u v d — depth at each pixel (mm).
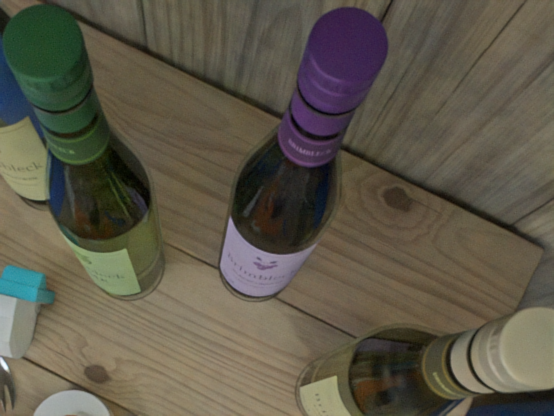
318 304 447
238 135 456
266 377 444
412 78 369
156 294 448
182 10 413
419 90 375
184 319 447
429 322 446
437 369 223
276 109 472
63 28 185
